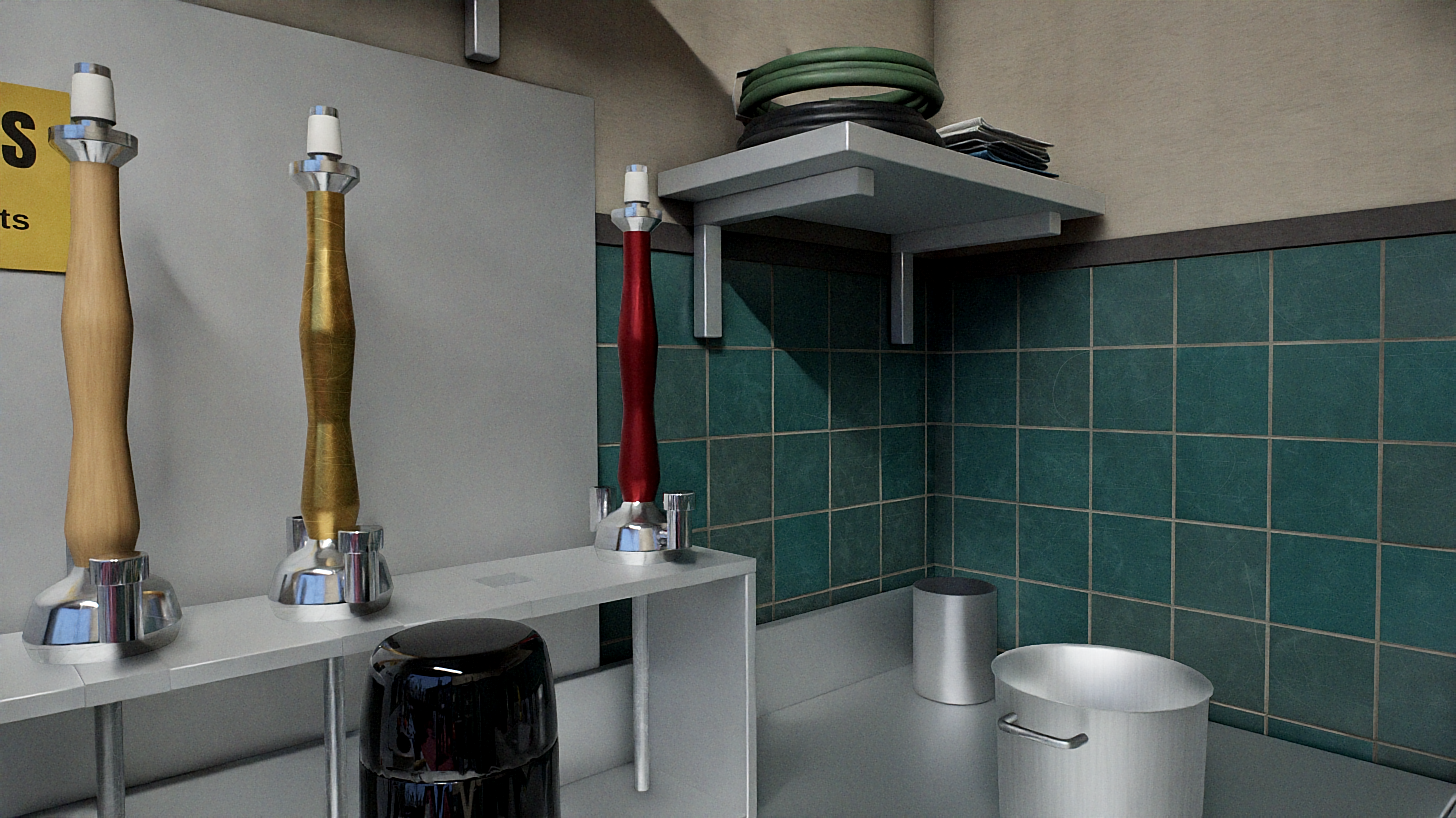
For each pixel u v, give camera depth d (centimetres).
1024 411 118.4
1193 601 103.2
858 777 87.8
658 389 95.8
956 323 125.7
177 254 65.2
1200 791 72.1
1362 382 90.6
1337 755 91.8
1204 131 101.3
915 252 120.2
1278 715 96.9
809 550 111.8
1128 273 107.9
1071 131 112.9
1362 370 90.6
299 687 71.3
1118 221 108.8
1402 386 88.2
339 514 60.8
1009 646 120.7
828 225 113.4
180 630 57.0
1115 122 108.8
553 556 80.3
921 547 127.3
